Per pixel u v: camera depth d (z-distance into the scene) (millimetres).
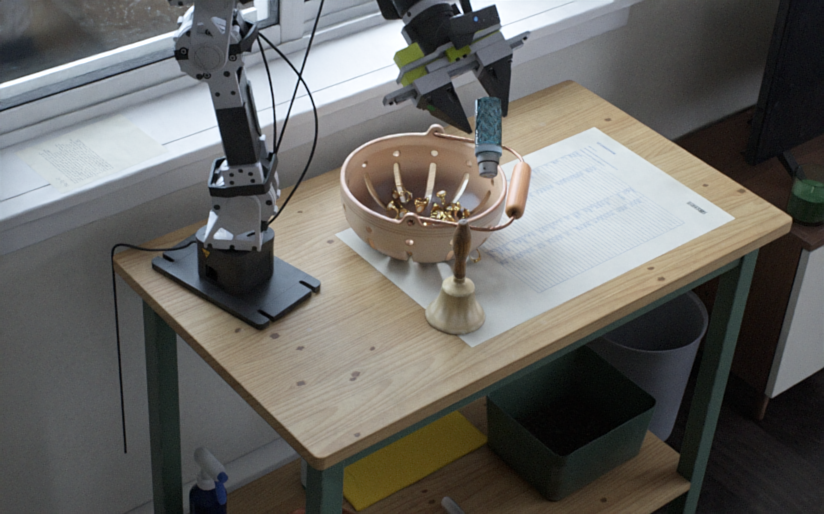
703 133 3118
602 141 2506
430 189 2366
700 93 3081
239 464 2707
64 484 2471
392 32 2547
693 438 2629
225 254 2079
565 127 2534
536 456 2586
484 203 2295
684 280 2239
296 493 2598
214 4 1863
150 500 2626
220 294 2114
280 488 2605
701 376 2558
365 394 1986
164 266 2156
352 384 2000
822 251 2874
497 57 1860
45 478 2436
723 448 3115
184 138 2255
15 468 2382
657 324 3149
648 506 2624
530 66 2691
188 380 2535
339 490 2001
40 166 2174
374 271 2194
